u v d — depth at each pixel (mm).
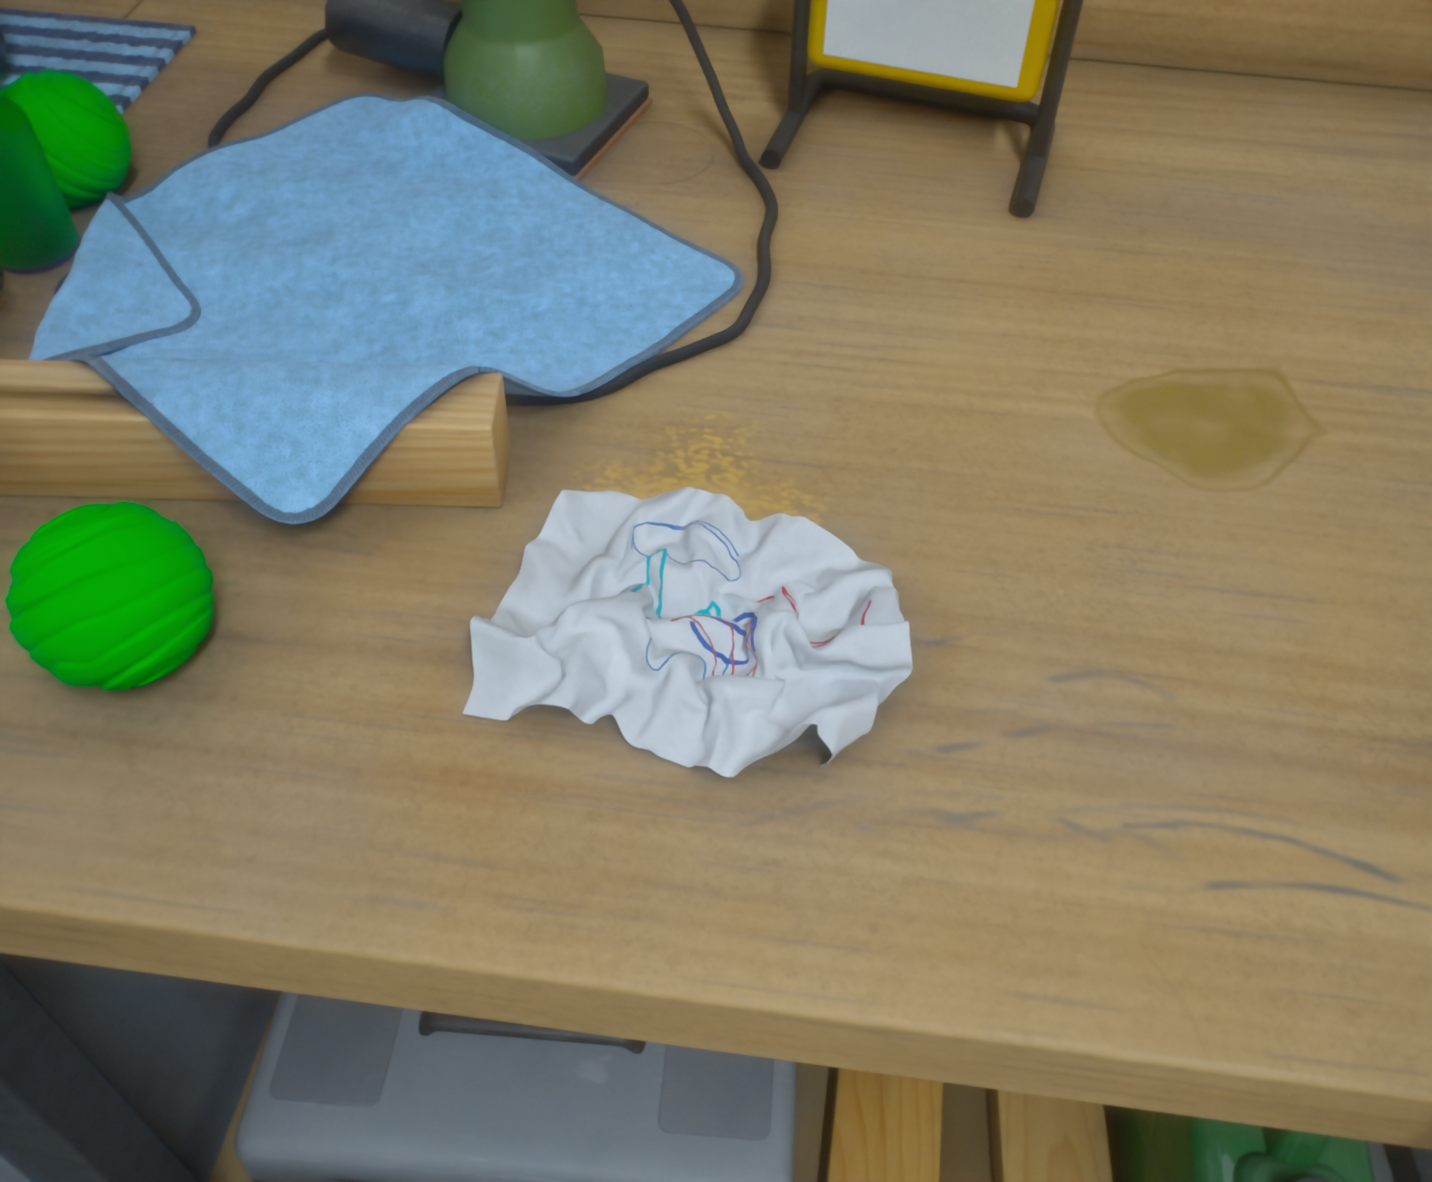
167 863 404
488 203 653
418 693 452
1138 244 662
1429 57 772
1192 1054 373
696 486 528
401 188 660
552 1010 400
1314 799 435
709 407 563
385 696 451
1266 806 432
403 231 634
